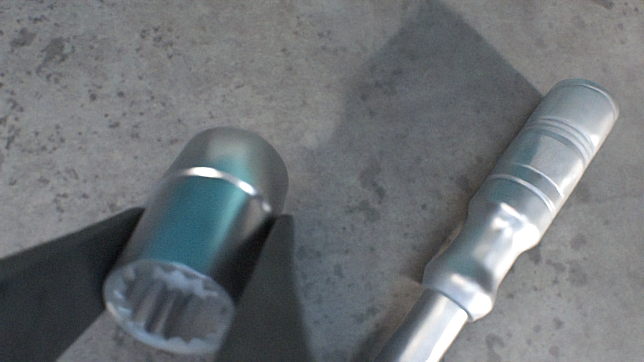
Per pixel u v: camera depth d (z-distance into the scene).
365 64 0.176
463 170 0.172
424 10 0.185
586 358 0.162
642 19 0.200
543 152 0.149
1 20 0.161
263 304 0.051
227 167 0.093
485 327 0.159
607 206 0.177
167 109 0.161
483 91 0.180
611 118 0.157
